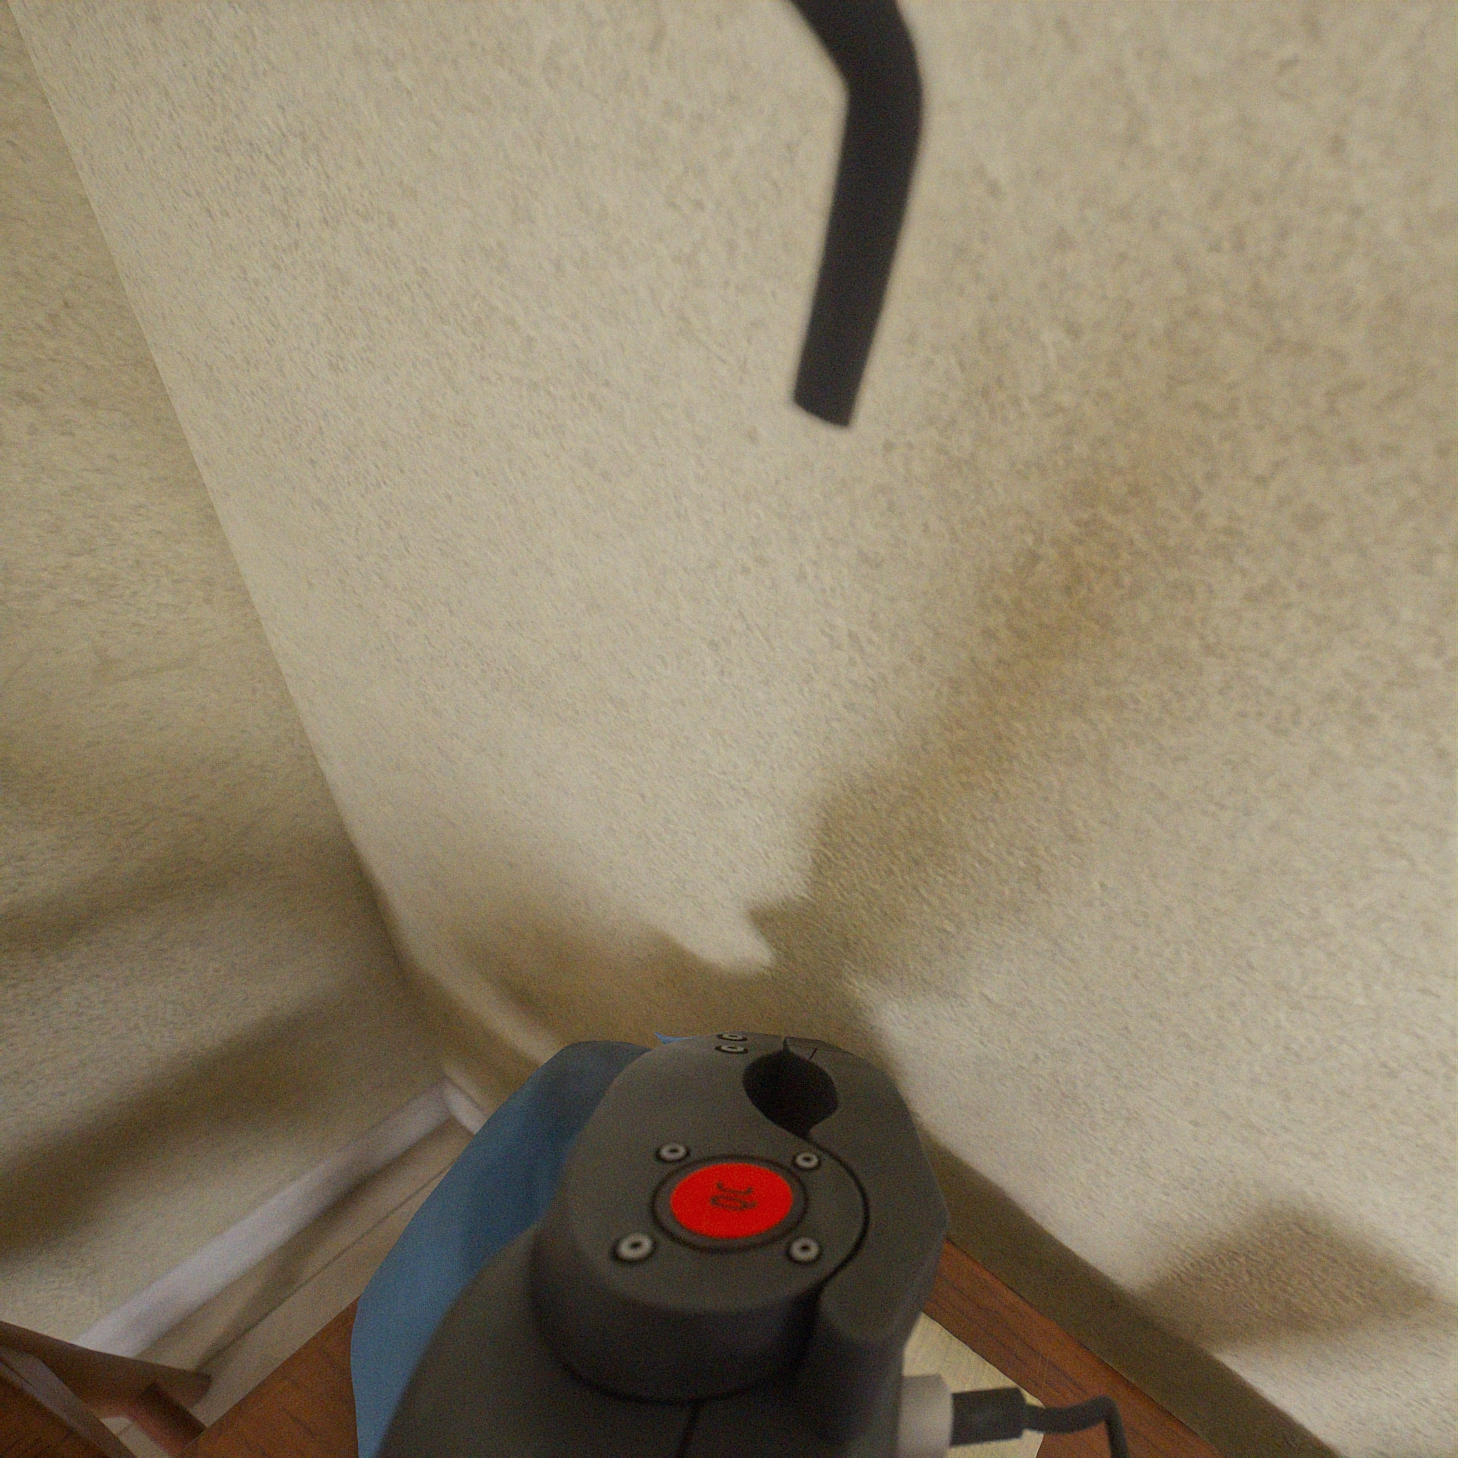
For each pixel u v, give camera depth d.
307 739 0.420
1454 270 0.100
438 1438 0.064
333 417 0.245
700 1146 0.104
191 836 0.395
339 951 0.528
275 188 0.202
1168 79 0.104
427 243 0.186
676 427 0.178
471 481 0.227
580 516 0.211
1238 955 0.177
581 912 0.358
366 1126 0.670
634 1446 0.067
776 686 0.207
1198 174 0.107
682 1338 0.073
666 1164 0.097
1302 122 0.099
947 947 0.231
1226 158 0.105
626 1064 0.263
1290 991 0.175
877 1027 0.277
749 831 0.251
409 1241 0.192
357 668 0.339
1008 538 0.151
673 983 0.348
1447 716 0.128
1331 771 0.143
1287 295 0.109
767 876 0.260
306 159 0.191
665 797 0.266
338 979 0.542
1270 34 0.097
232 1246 0.590
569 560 0.223
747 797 0.242
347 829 0.474
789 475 0.169
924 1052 0.270
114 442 0.287
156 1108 0.469
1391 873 0.148
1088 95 0.109
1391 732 0.134
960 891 0.214
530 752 0.299
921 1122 0.299
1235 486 0.126
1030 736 0.174
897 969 0.251
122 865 0.373
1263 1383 0.274
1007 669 0.167
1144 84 0.105
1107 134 0.110
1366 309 0.106
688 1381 0.073
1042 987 0.218
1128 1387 0.254
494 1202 0.209
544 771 0.301
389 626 0.302
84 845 0.354
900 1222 0.098
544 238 0.168
